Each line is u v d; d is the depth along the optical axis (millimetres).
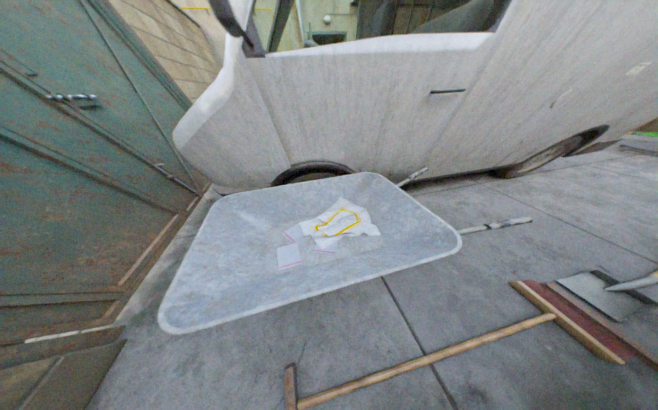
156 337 663
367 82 493
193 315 315
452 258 894
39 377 460
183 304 331
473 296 732
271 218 755
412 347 600
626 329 612
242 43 366
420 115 647
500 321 652
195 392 535
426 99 589
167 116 1415
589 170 1633
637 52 624
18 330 483
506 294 732
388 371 537
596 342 550
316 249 643
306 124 568
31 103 670
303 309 722
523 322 622
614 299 687
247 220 677
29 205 586
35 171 625
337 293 771
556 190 1376
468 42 467
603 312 659
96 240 728
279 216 762
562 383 513
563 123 920
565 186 1419
